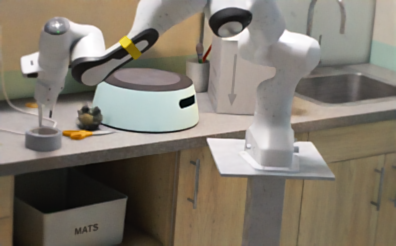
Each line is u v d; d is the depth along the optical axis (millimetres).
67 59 3194
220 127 3799
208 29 4358
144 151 3573
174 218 3779
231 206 3906
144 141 3586
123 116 3672
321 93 4631
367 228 4350
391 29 4801
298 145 3444
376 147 4260
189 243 3838
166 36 4264
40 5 3915
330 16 4716
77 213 3627
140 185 3888
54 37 3100
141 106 3660
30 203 3941
